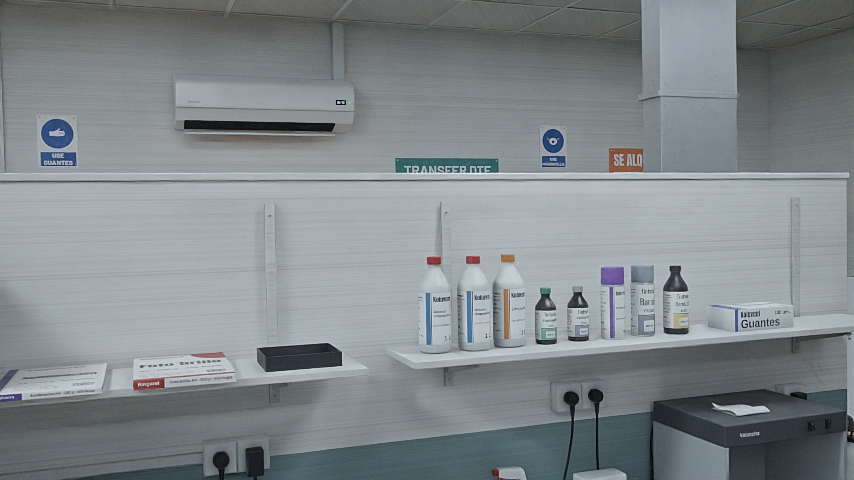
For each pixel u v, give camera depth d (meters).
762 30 5.244
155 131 4.508
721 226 2.541
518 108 5.258
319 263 2.111
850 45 5.255
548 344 2.157
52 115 4.327
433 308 2.041
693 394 2.519
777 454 2.512
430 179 2.205
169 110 4.531
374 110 4.932
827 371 2.700
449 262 2.217
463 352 2.065
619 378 2.427
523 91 5.268
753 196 2.581
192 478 2.014
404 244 2.189
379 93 4.940
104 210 1.932
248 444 2.018
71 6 4.335
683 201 2.491
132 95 4.464
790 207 2.632
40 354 1.892
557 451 2.361
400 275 2.187
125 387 1.709
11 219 1.866
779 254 2.621
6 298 1.866
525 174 2.300
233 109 4.449
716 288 2.540
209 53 4.597
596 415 2.335
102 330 1.937
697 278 2.514
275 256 2.056
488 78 5.182
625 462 2.440
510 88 5.236
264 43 4.700
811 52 5.560
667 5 2.575
